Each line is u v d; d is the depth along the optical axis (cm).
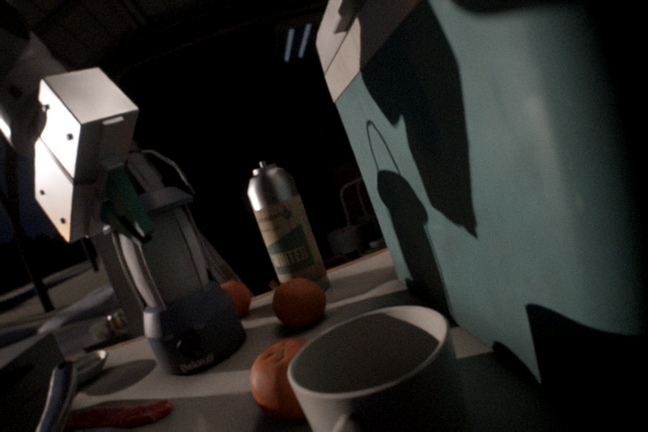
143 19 215.1
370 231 424.8
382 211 43.7
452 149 22.4
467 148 20.7
